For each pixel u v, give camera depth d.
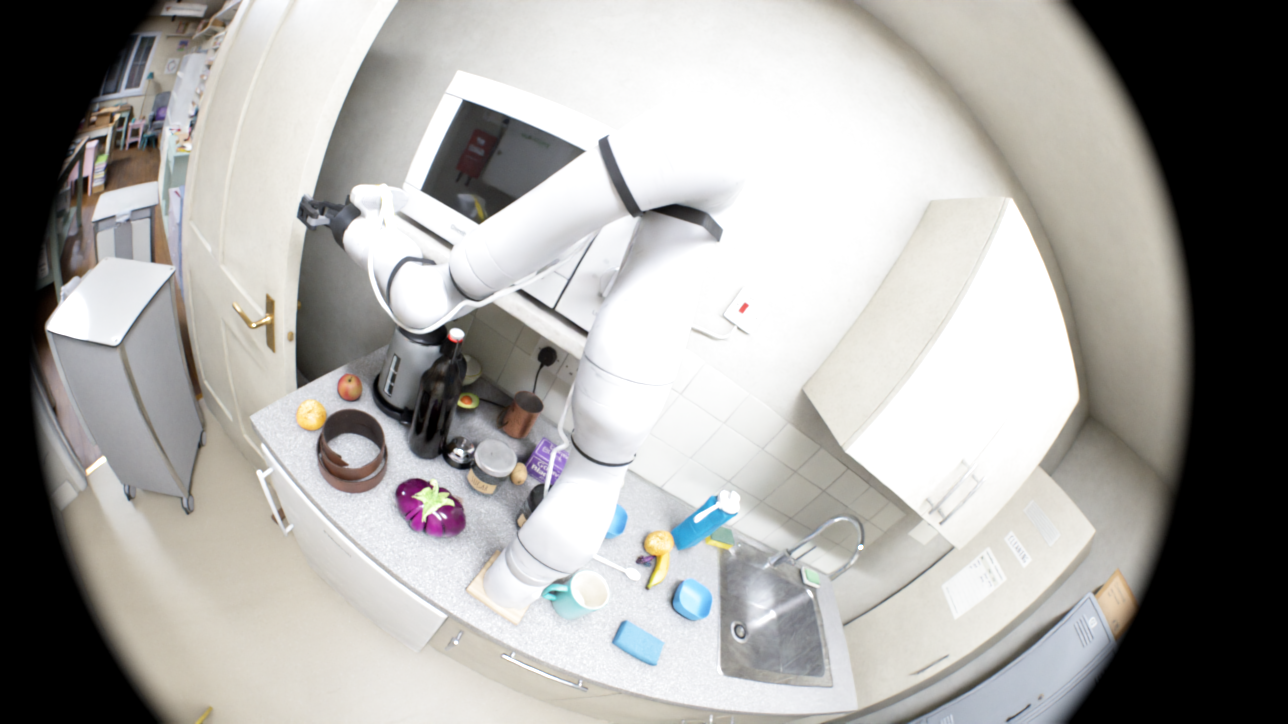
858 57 0.452
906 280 0.564
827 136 0.571
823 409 0.665
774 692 0.494
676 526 0.896
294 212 0.387
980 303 0.364
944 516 0.491
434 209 0.440
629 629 0.535
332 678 0.491
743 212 0.691
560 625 0.498
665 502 0.963
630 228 0.400
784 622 0.881
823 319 0.733
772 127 0.599
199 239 0.428
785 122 0.586
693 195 0.213
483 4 0.564
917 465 0.500
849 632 1.077
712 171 0.198
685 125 0.190
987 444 0.439
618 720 0.732
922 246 0.538
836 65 0.484
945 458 0.478
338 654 0.584
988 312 0.362
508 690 0.836
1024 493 0.599
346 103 0.740
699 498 0.990
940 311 0.428
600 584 0.545
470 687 0.775
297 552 0.773
